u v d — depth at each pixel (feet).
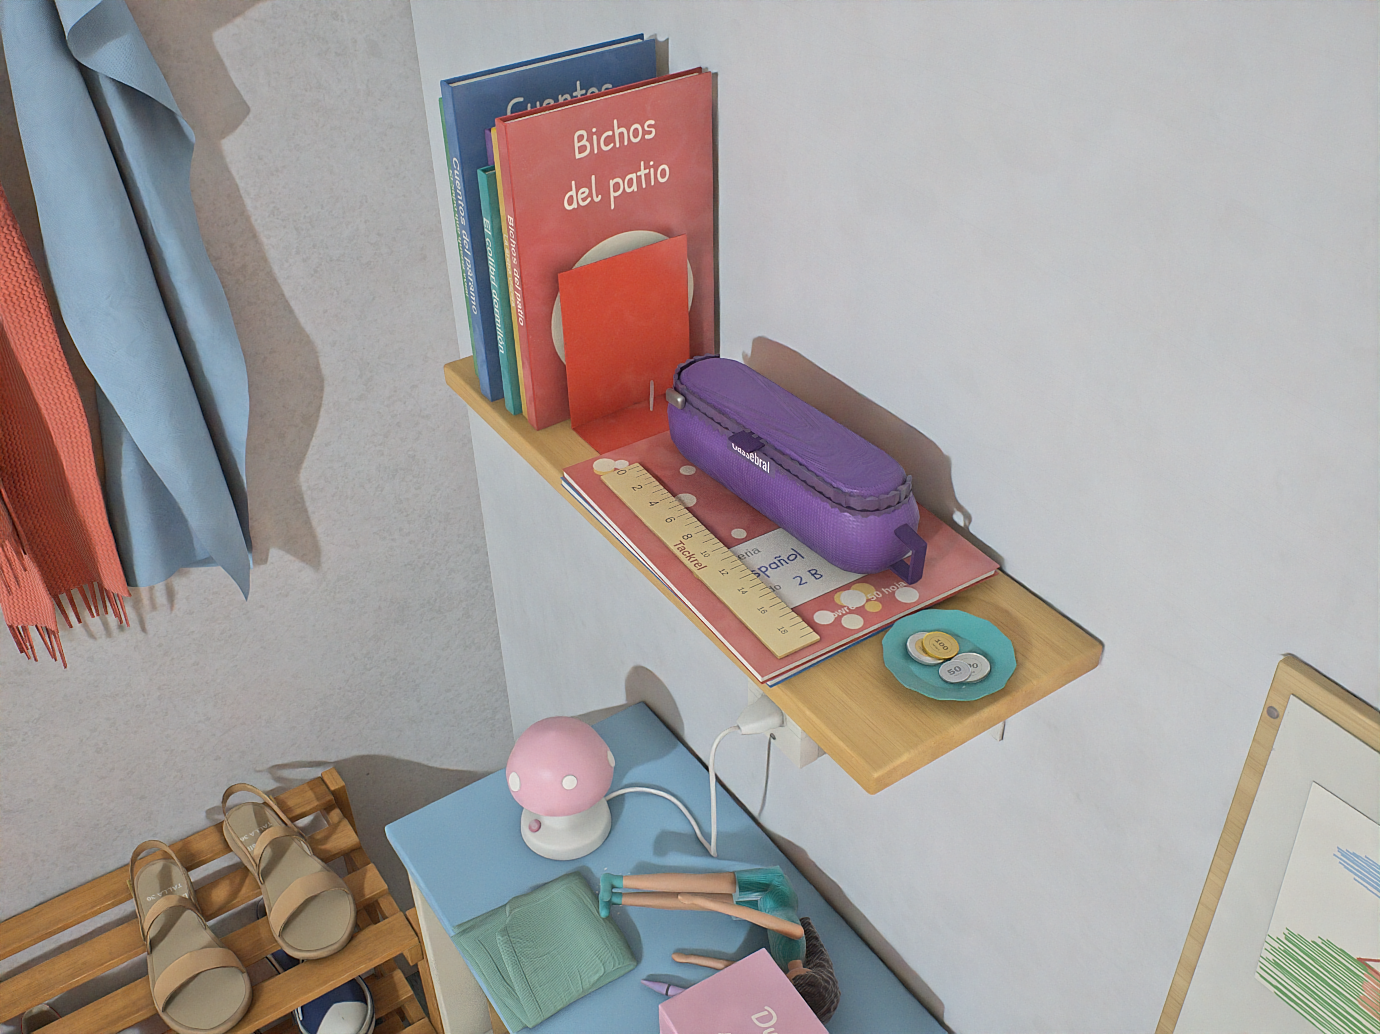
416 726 5.706
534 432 3.093
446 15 3.950
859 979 3.655
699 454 2.815
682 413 2.813
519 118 2.704
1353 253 1.805
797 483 2.575
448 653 5.599
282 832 4.904
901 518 2.514
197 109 3.940
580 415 3.093
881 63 2.451
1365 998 2.204
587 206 2.859
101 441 4.283
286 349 4.487
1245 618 2.192
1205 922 2.483
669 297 3.066
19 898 4.991
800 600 2.545
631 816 4.122
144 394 3.953
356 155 4.286
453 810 4.158
